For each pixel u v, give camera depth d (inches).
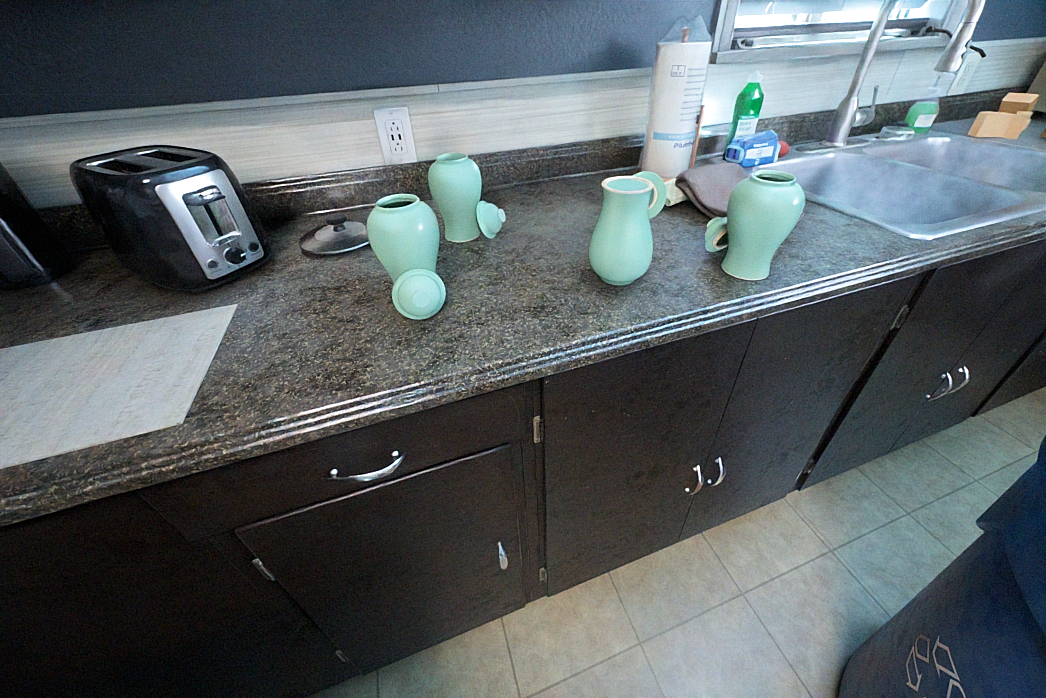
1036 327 42.11
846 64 45.68
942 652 23.65
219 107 29.56
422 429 20.41
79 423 16.58
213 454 16.04
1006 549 20.37
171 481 17.14
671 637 38.27
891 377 36.56
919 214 39.50
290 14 28.49
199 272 24.03
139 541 18.78
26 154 27.70
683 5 36.80
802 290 23.49
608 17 35.29
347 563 24.39
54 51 25.78
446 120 35.20
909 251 25.98
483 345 19.88
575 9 34.13
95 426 16.42
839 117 44.48
